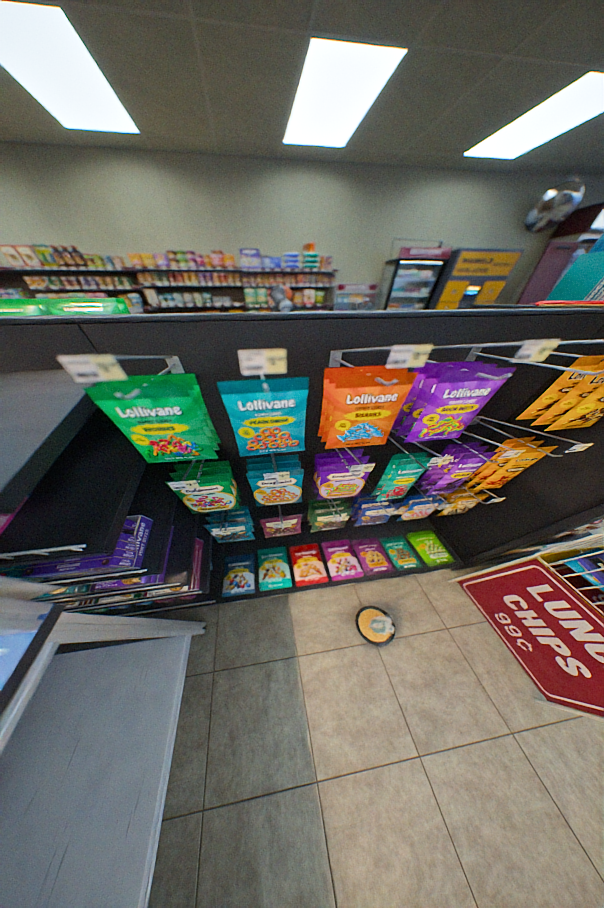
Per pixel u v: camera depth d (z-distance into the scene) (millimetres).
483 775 643
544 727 713
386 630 726
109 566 435
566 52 1307
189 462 707
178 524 769
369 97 1588
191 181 2305
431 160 2336
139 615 870
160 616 969
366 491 1043
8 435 297
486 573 874
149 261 2505
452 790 623
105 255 2423
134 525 519
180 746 687
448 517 1157
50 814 492
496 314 464
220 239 2666
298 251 2846
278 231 2679
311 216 2618
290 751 679
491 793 619
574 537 868
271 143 2060
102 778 528
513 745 685
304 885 524
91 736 579
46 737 578
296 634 914
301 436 416
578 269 640
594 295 632
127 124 1819
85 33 1196
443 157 2287
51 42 1234
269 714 739
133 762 546
